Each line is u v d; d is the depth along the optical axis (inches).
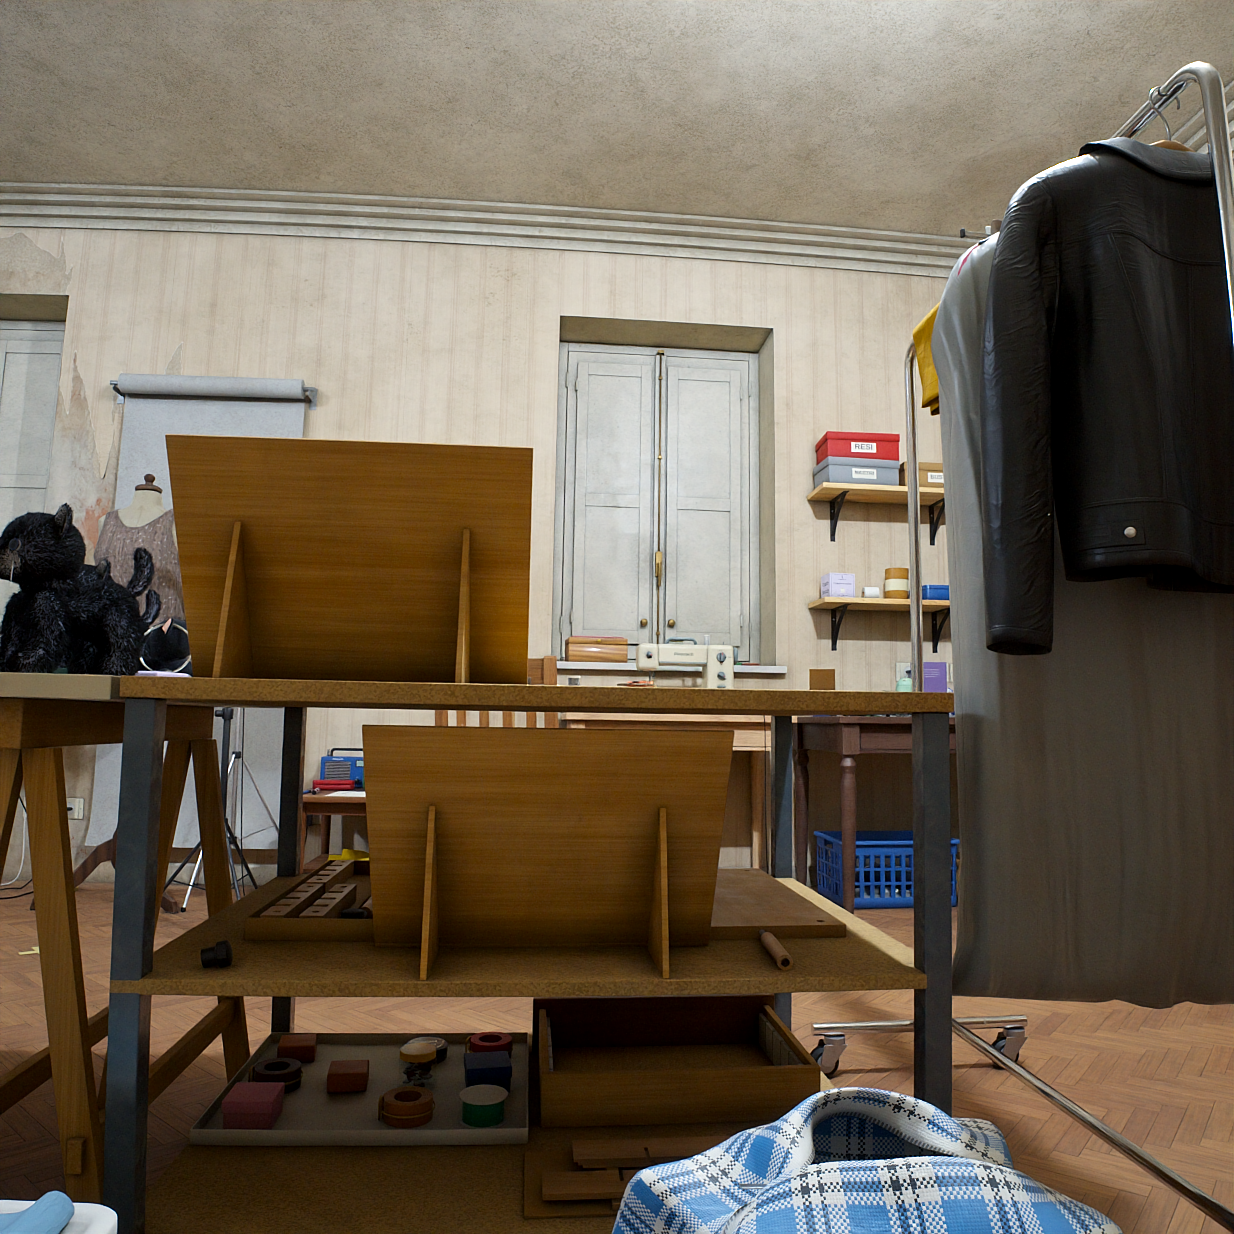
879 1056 75.17
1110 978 44.69
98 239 156.33
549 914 46.08
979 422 46.66
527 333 162.13
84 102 129.71
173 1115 60.68
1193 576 44.12
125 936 39.11
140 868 39.50
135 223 156.73
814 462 164.78
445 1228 40.62
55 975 41.27
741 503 174.06
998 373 40.85
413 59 122.20
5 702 40.97
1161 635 45.66
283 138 139.55
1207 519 41.87
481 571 45.65
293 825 66.23
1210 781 44.86
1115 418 40.45
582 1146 47.25
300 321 158.29
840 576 155.84
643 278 165.50
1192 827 44.59
